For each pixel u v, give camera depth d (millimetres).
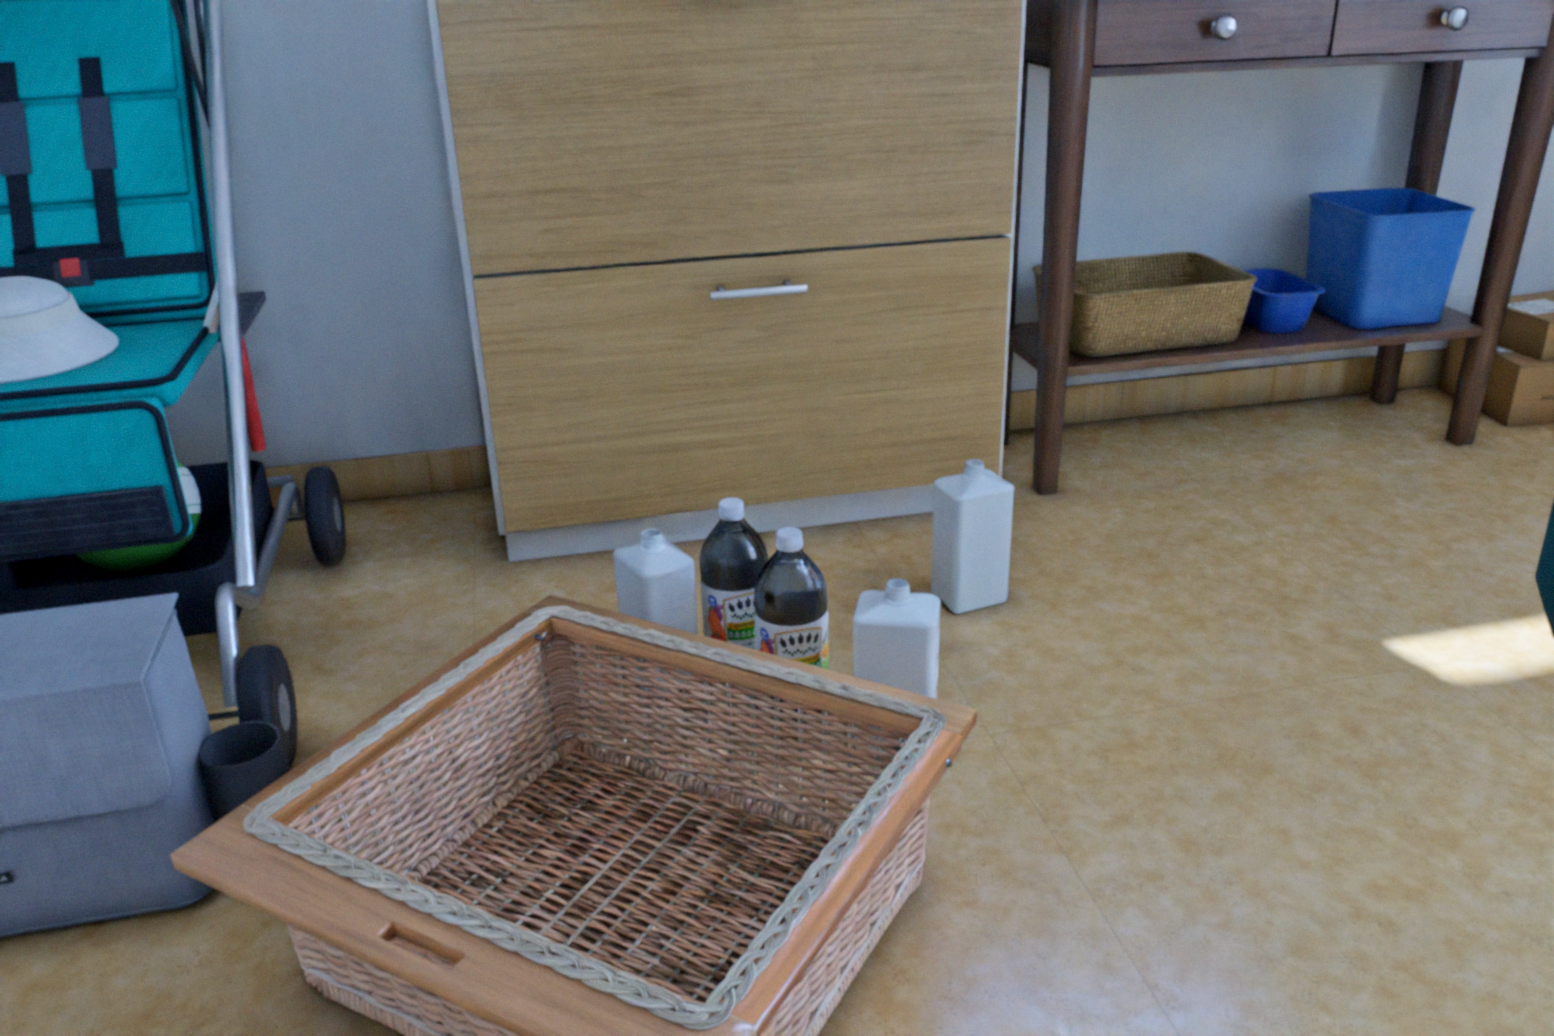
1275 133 2225
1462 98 2274
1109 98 2133
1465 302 2460
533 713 1366
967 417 1923
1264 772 1395
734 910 1191
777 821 1309
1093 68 1798
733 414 1838
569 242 1684
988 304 1852
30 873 1175
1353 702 1513
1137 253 2265
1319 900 1211
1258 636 1658
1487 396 2350
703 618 1575
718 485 1881
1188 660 1609
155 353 1439
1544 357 2266
